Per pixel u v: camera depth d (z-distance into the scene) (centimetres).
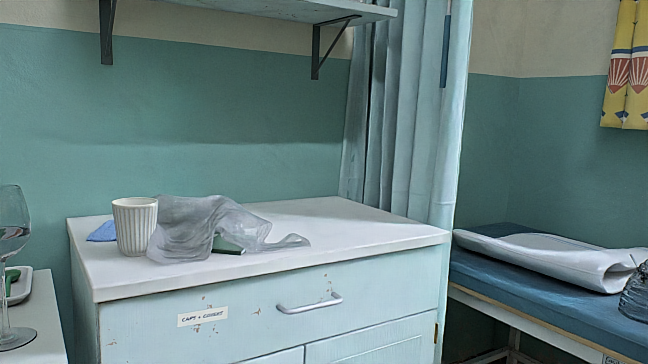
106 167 108.7
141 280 71.1
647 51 134.8
